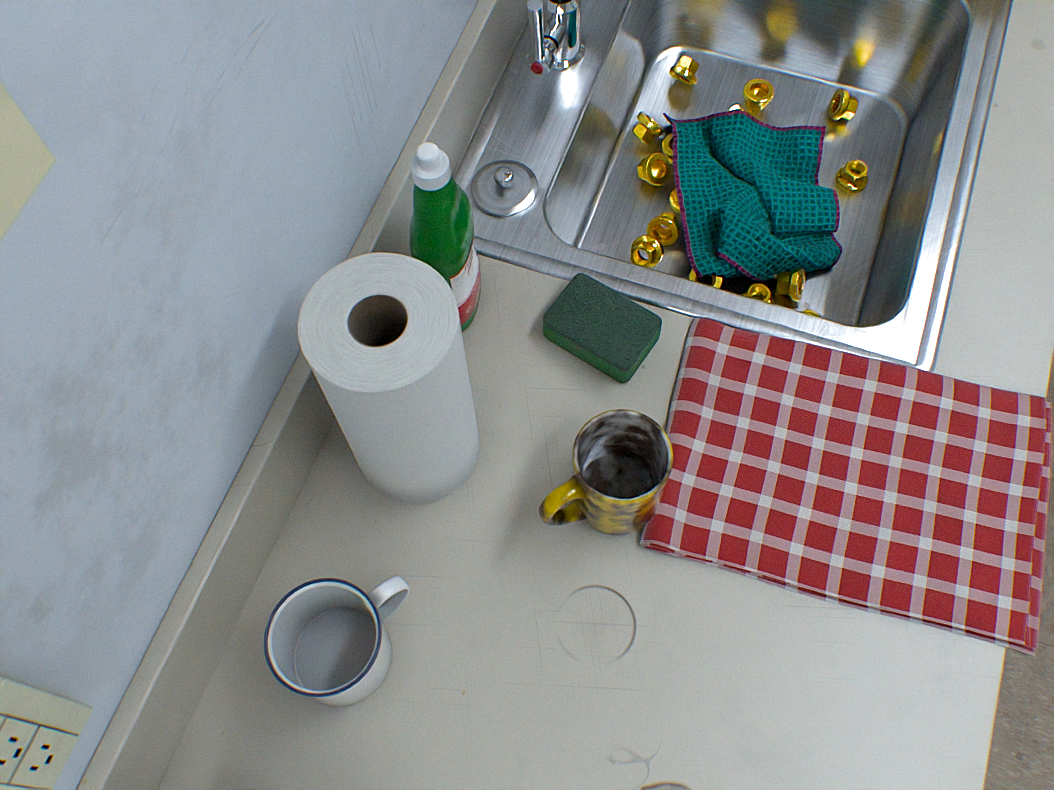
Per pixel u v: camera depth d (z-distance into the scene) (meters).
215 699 0.812
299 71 0.690
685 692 0.806
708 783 0.777
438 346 0.684
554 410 0.914
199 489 0.737
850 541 0.850
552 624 0.831
